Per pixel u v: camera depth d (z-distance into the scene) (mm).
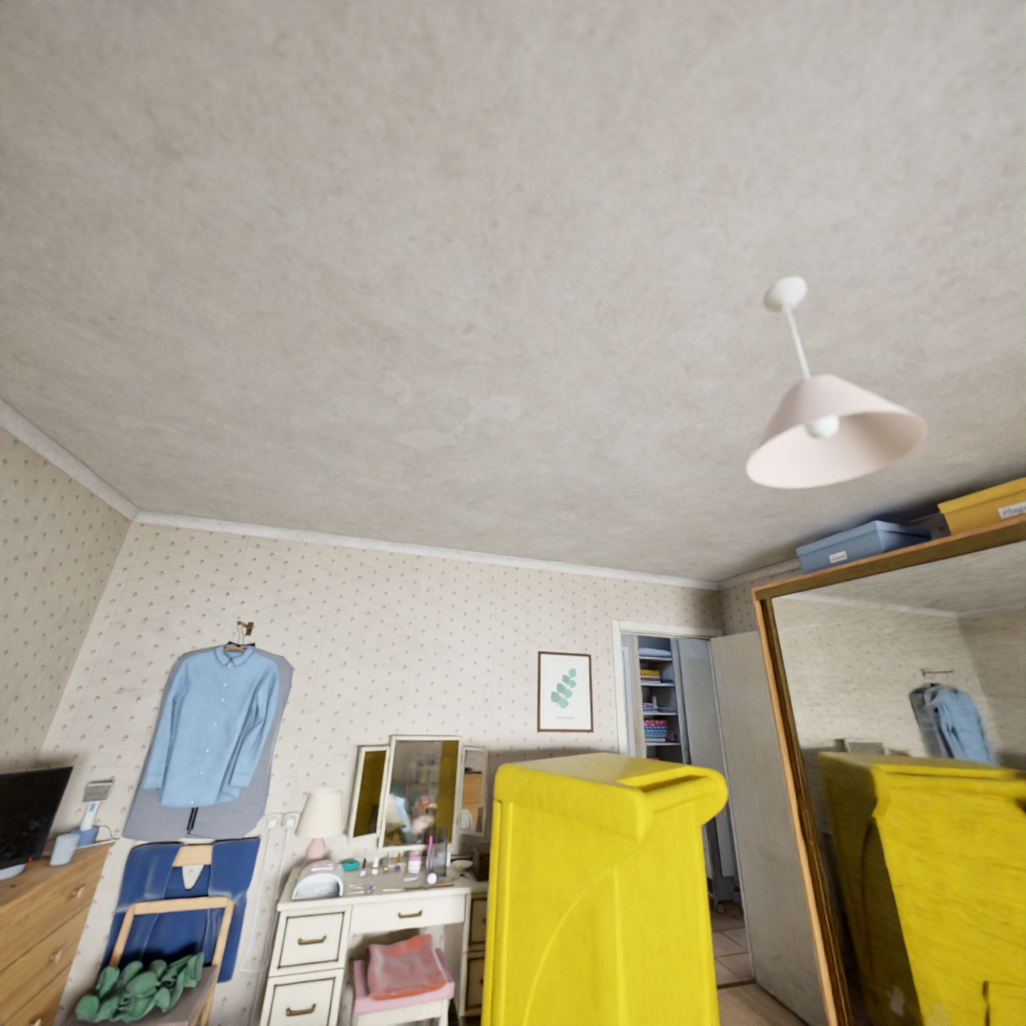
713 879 3616
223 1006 1968
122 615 2365
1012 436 1579
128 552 2476
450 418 1584
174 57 696
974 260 968
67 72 717
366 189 870
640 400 1455
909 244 939
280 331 1223
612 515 2371
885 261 976
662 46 667
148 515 2544
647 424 1580
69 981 1860
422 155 812
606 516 2386
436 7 636
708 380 1355
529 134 777
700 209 886
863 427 928
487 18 645
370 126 773
